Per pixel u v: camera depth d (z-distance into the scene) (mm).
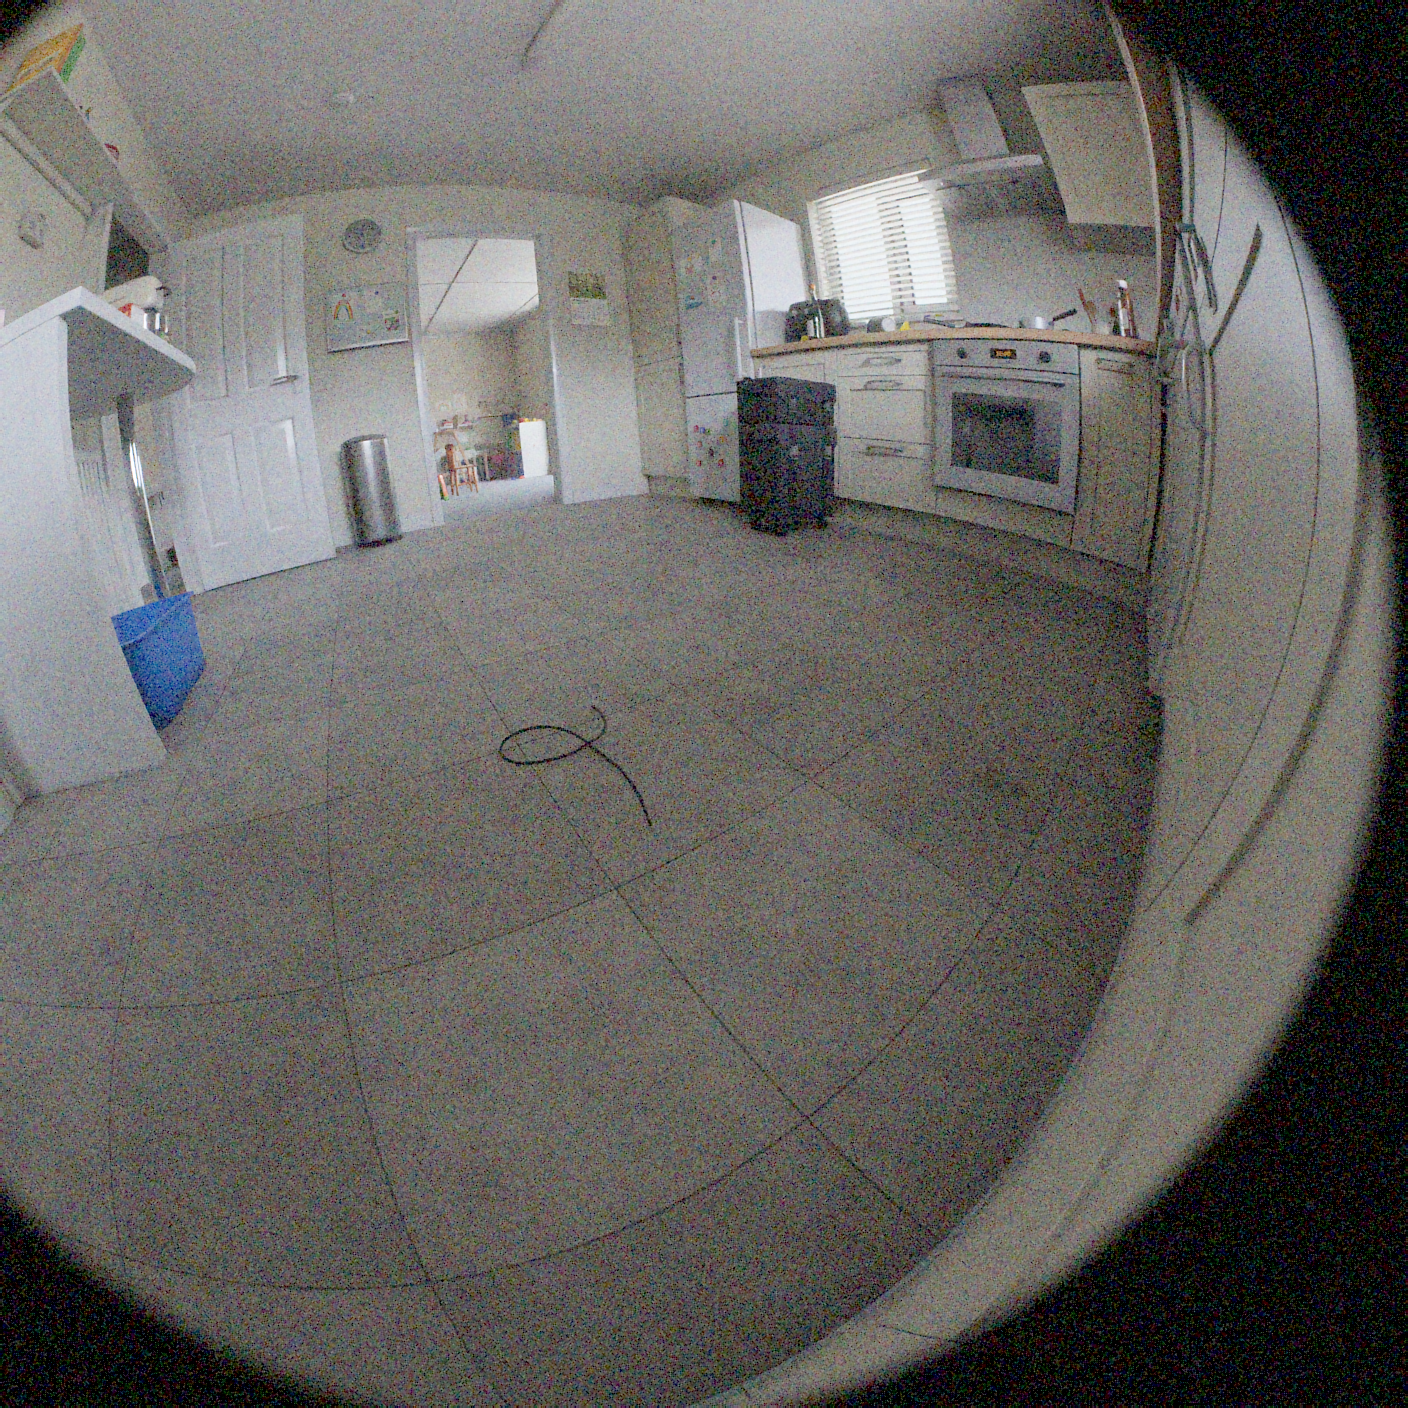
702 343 2401
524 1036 294
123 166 591
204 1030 239
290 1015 285
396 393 2511
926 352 1320
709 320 2284
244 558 2049
